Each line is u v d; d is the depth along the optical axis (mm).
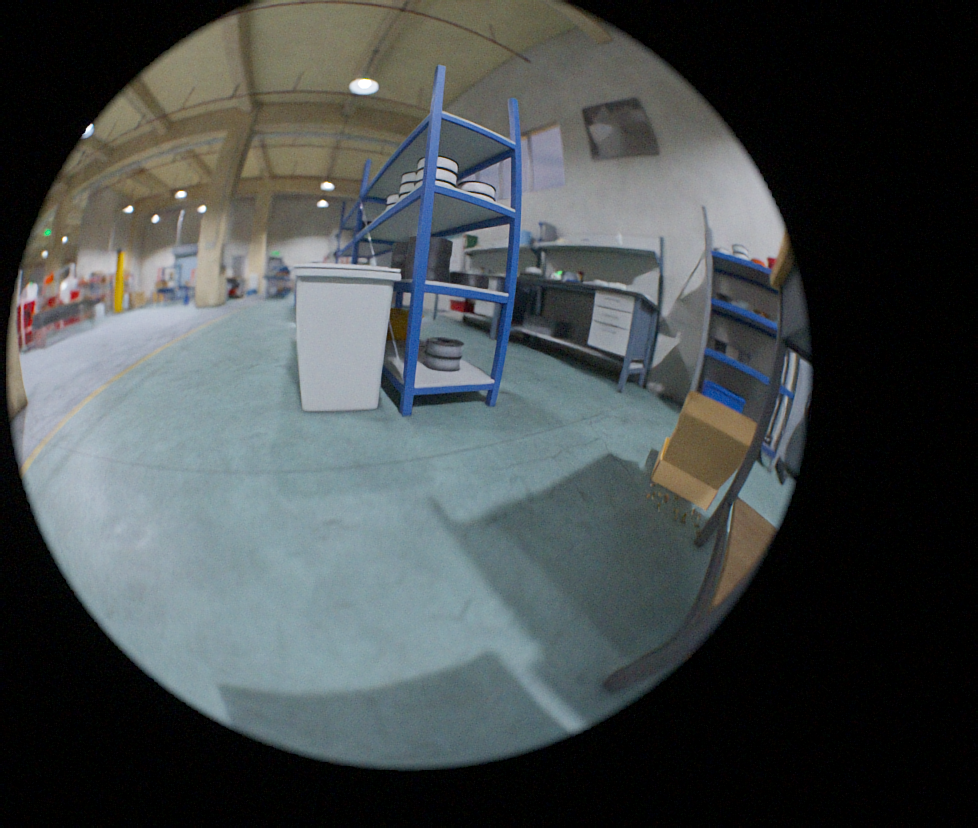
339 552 462
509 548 494
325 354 1008
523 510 620
